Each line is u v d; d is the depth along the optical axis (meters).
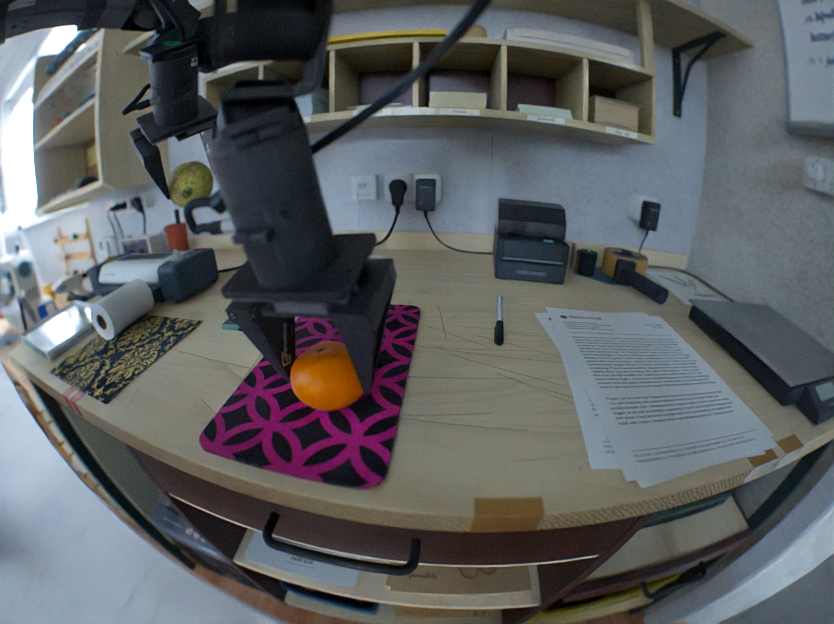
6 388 0.143
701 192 0.610
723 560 0.336
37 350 0.263
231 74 0.471
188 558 0.628
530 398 0.277
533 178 0.672
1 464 0.074
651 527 0.372
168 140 0.686
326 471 0.198
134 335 0.351
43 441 0.118
